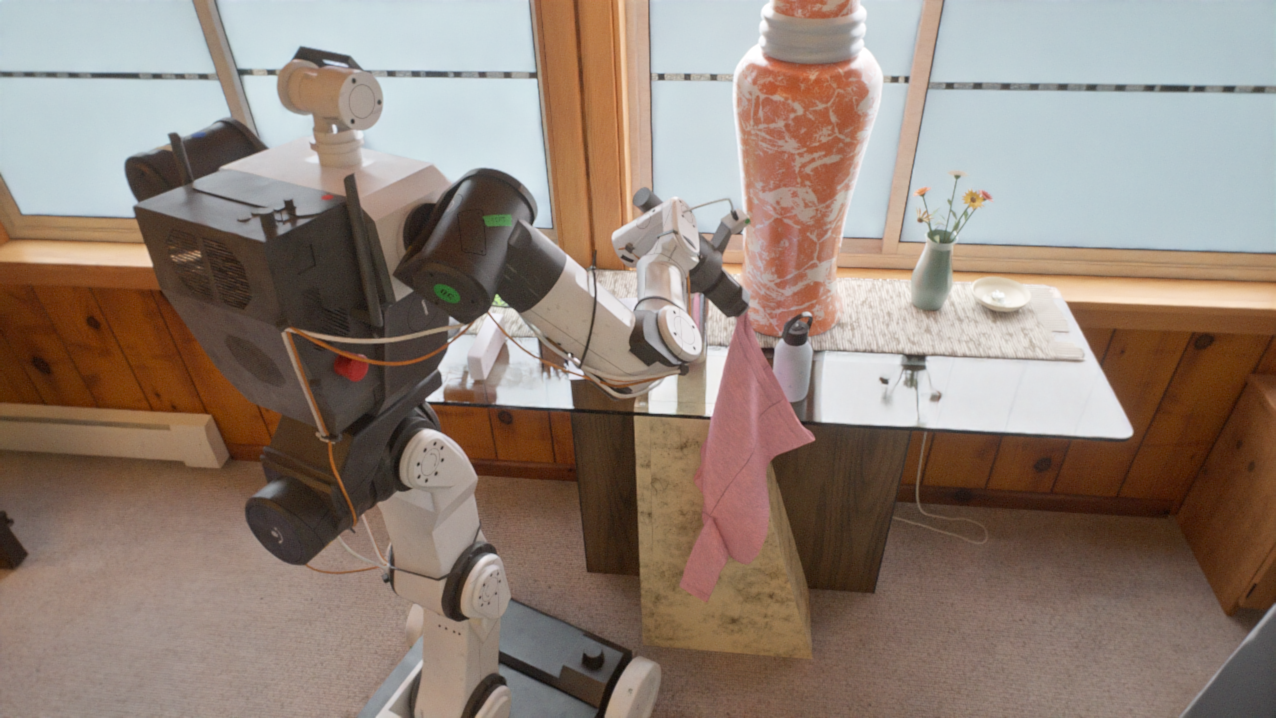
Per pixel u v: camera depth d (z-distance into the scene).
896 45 1.783
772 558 1.811
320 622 2.125
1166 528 2.297
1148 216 1.917
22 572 2.278
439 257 0.849
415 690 1.604
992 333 1.753
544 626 1.877
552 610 2.136
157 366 2.416
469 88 1.946
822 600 2.139
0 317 2.365
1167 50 1.696
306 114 0.994
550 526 2.360
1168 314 1.933
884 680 1.957
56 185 2.197
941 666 1.982
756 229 1.667
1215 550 2.126
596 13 1.660
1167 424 2.143
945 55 1.750
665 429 1.626
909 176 1.917
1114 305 1.921
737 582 1.871
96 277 2.220
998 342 1.728
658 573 1.883
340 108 0.918
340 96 0.913
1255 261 1.951
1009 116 1.813
